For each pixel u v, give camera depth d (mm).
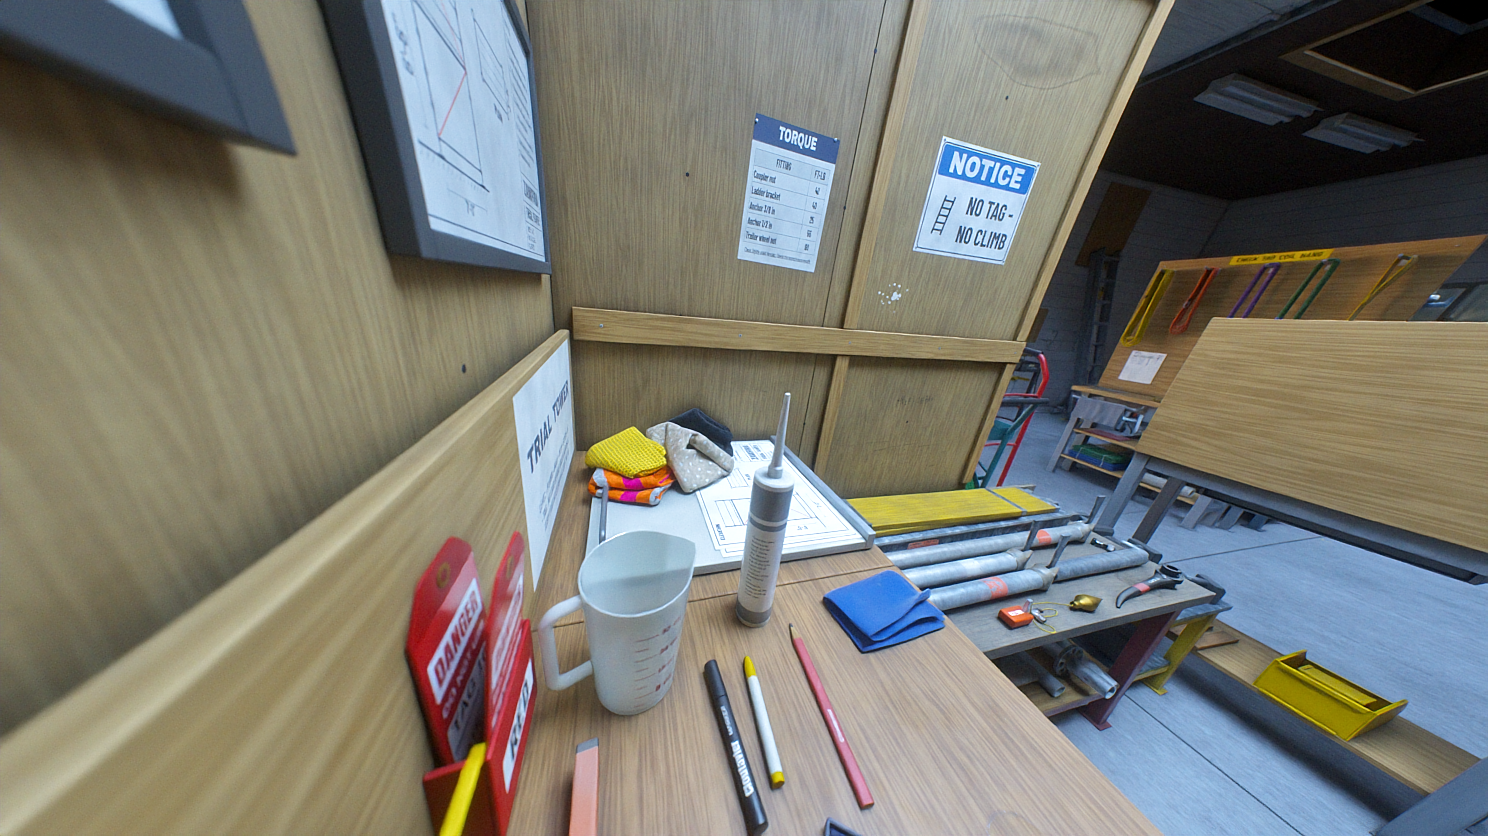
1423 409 1032
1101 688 1107
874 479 1225
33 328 96
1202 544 2460
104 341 106
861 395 1078
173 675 96
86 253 104
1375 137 3748
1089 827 315
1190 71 2979
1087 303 5187
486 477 283
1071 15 869
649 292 794
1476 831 1203
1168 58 2548
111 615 108
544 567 496
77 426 101
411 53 233
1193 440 1349
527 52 525
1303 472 1167
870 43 758
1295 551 2516
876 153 839
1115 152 4263
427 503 197
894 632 450
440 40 271
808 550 574
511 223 427
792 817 294
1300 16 2211
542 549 481
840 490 1194
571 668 384
